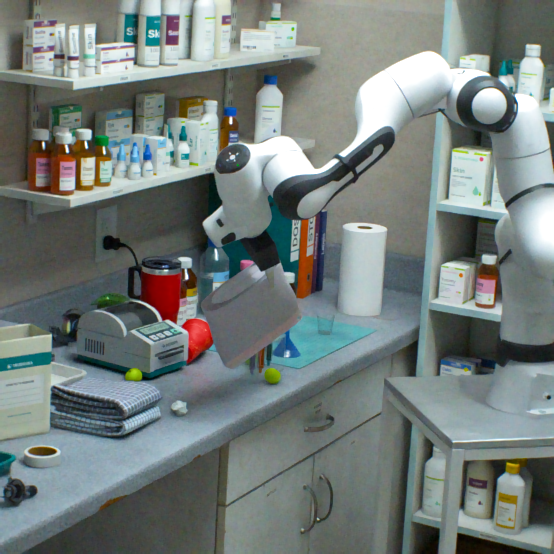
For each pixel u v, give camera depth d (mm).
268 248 3148
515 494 3904
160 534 3344
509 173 3168
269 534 3456
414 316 4028
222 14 3790
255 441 3327
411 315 4036
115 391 3094
